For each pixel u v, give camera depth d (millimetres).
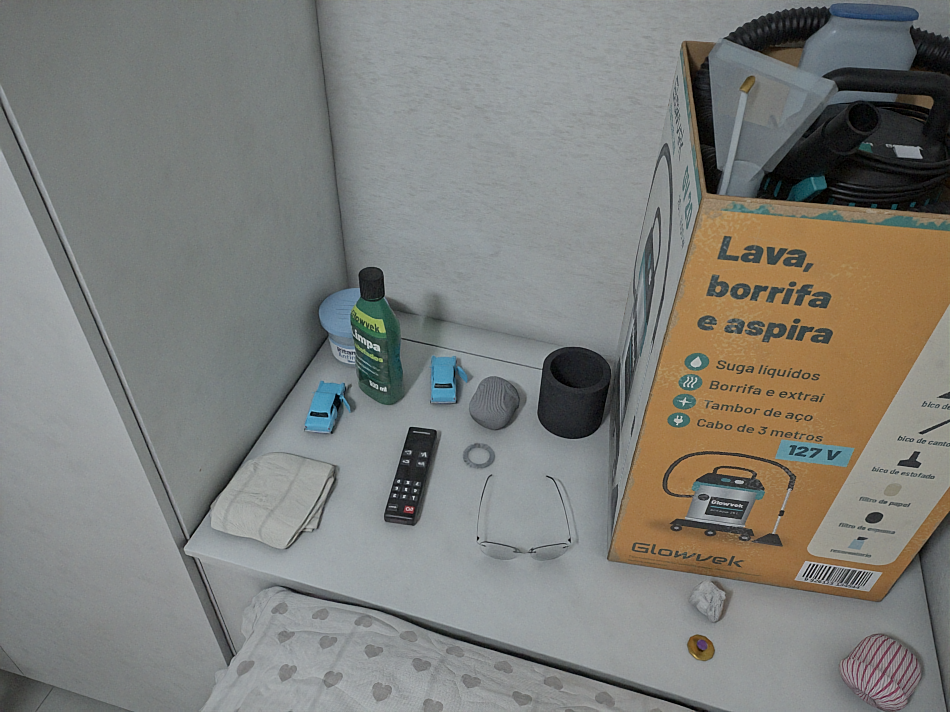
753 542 965
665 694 920
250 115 980
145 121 792
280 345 1202
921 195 736
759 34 872
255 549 1043
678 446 867
